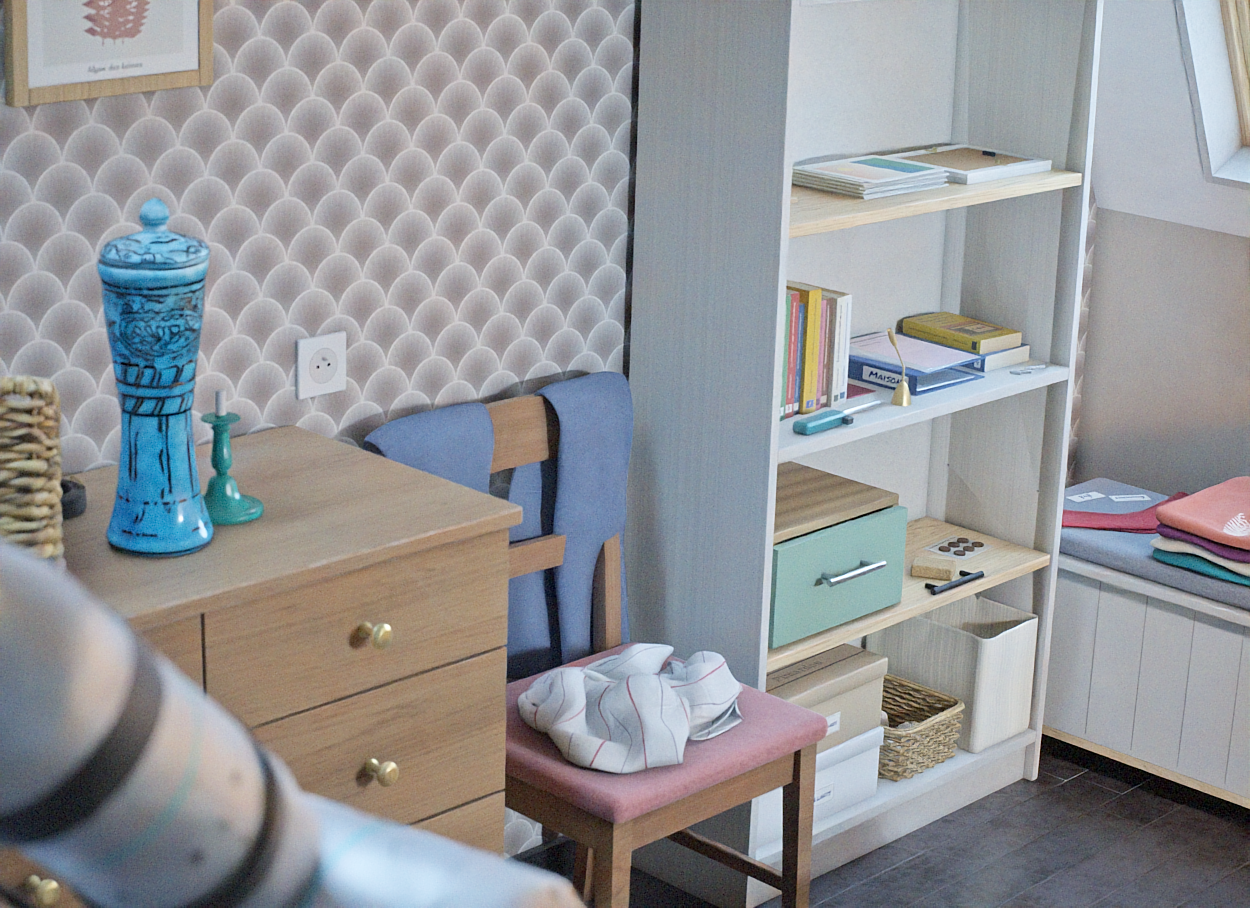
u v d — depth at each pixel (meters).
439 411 3.379
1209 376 4.511
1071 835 4.117
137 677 0.980
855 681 3.901
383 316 3.375
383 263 3.352
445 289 3.448
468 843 3.055
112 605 2.591
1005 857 4.031
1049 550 4.205
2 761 0.930
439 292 3.441
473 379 3.530
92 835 0.985
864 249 4.082
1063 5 3.964
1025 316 4.146
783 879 3.514
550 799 3.263
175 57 2.997
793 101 3.419
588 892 3.835
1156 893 3.911
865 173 3.760
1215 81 4.292
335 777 2.860
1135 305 4.601
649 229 3.654
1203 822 4.176
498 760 3.059
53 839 0.967
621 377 3.644
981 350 4.055
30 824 0.961
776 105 3.425
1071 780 4.338
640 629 3.838
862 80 3.975
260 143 3.148
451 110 3.376
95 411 3.057
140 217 2.679
